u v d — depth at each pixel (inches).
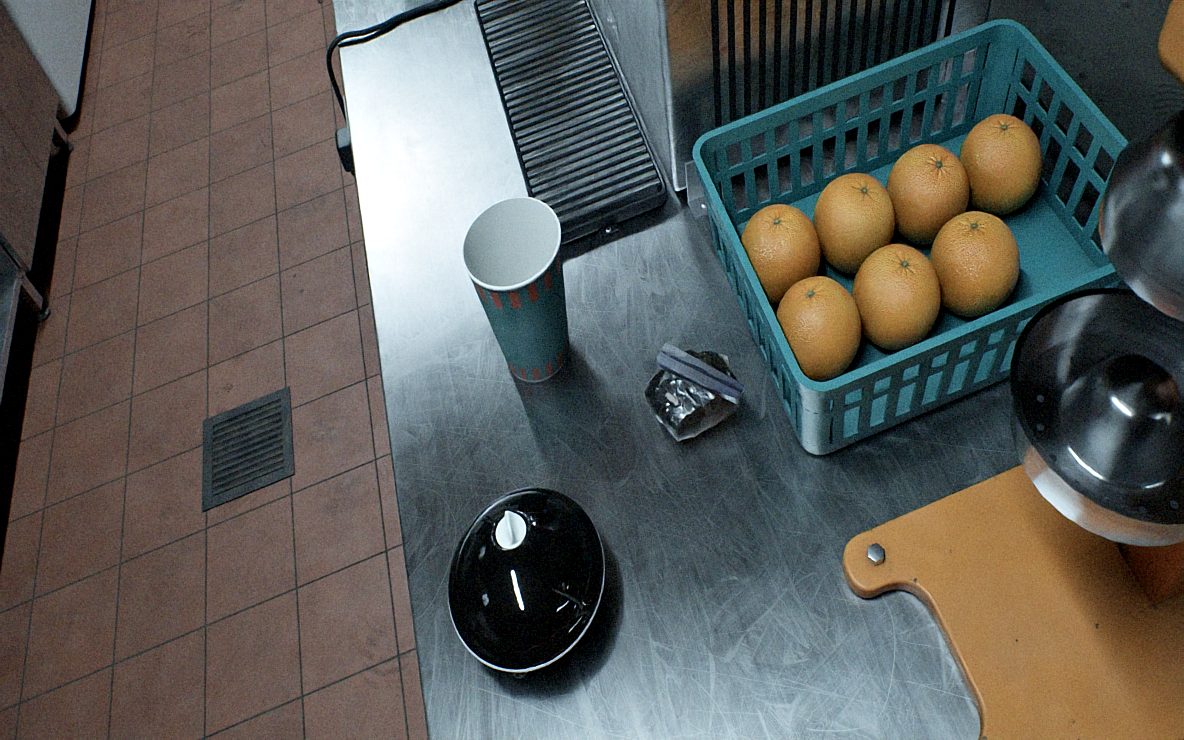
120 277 96.23
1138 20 91.76
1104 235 15.78
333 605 71.28
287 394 83.54
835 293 29.33
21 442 85.94
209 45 117.67
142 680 70.53
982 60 34.23
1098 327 20.57
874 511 28.29
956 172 31.54
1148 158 14.98
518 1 45.22
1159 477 18.46
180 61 116.77
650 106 36.37
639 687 26.55
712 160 33.33
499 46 43.43
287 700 67.68
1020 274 31.99
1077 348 20.58
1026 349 19.99
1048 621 25.10
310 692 67.71
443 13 46.91
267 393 84.16
